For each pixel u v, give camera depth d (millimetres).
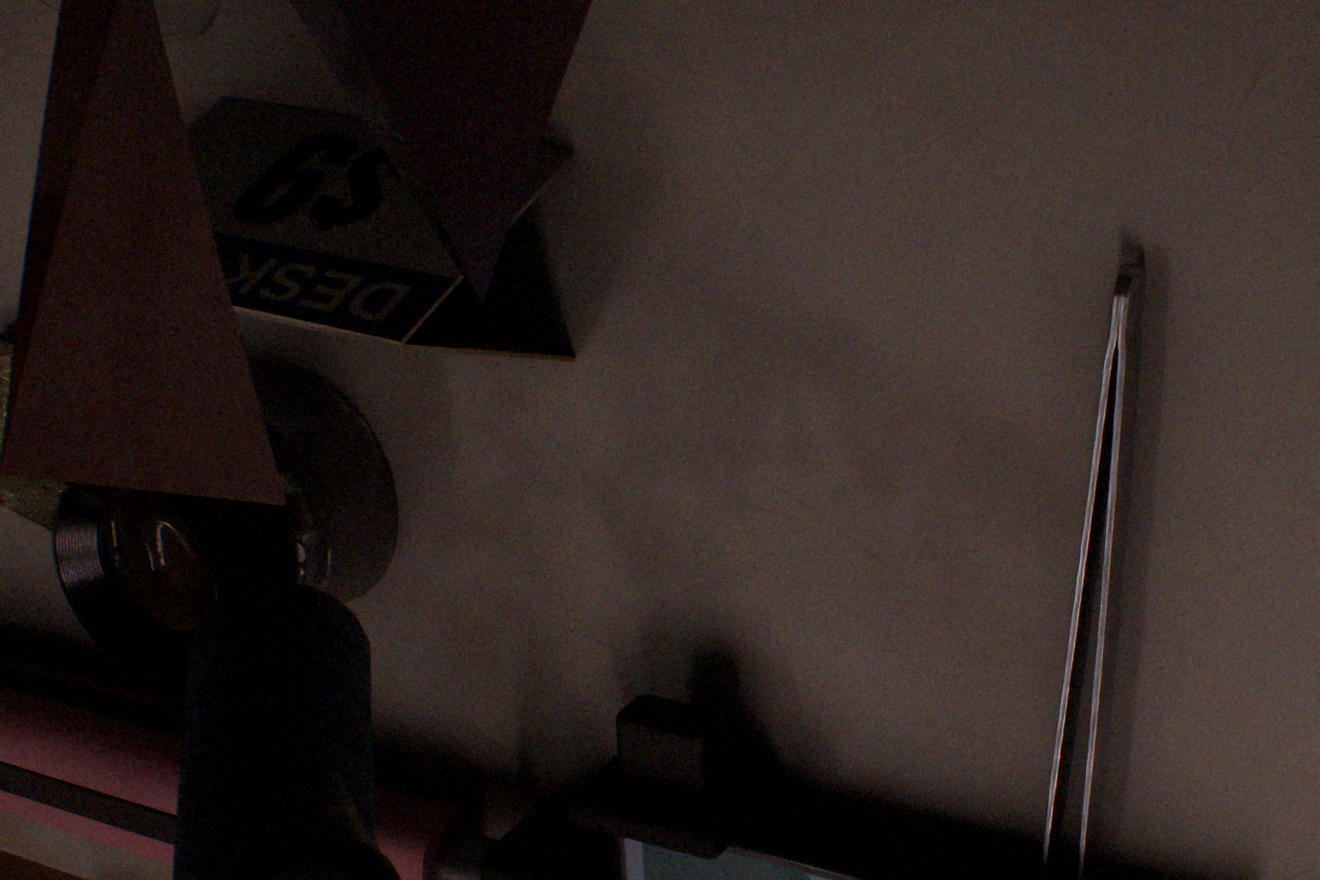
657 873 364
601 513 355
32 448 128
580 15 184
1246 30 268
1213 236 283
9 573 436
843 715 351
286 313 303
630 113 316
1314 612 303
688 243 322
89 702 416
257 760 155
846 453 327
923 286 308
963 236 301
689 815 346
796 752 359
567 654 373
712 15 302
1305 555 299
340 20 145
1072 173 289
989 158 293
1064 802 337
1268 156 274
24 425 127
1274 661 309
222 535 341
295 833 151
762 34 300
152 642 360
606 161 322
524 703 383
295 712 159
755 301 322
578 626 369
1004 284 301
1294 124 271
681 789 349
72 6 129
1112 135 283
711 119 310
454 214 167
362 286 305
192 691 165
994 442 314
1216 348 291
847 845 363
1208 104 275
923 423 318
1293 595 303
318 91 341
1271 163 275
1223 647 312
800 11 296
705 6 302
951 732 342
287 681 161
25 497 413
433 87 165
